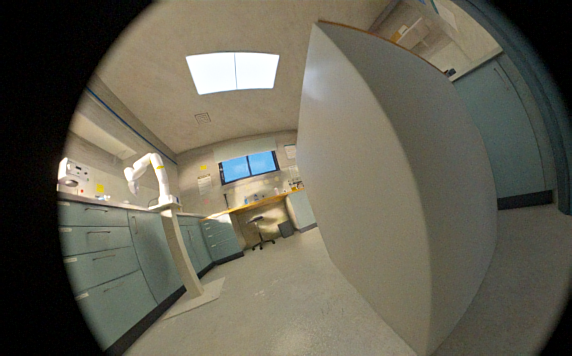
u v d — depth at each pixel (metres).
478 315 0.127
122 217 0.295
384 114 0.110
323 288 0.556
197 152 1.936
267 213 2.508
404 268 0.158
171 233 0.604
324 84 0.180
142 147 0.770
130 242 0.322
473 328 0.112
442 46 0.427
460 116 0.196
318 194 0.526
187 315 0.402
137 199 0.696
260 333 0.323
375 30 0.756
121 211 0.293
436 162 0.125
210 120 1.547
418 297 0.134
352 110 0.153
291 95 1.866
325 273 0.698
